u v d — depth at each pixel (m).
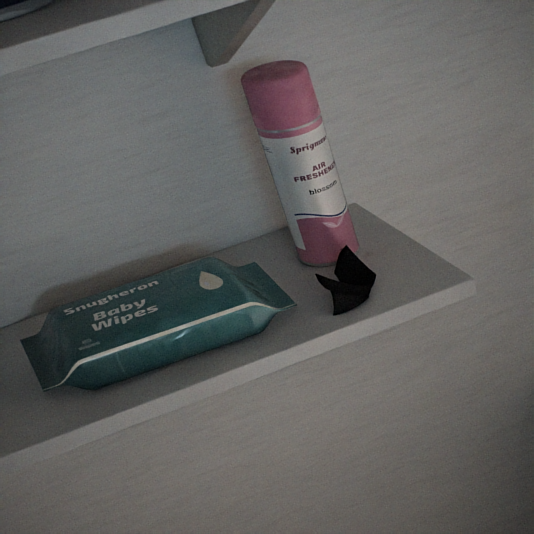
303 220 1.078
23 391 1.020
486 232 1.296
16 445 0.950
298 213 1.075
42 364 1.010
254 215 1.177
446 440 1.422
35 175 1.073
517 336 1.386
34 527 1.256
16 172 1.065
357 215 1.185
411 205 1.242
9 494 1.225
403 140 1.201
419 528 1.477
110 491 1.271
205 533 1.349
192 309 0.991
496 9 1.170
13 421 0.982
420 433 1.401
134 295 1.029
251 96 1.014
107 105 1.067
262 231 1.189
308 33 1.107
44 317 1.130
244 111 1.120
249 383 1.273
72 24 0.807
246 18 0.923
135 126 1.086
